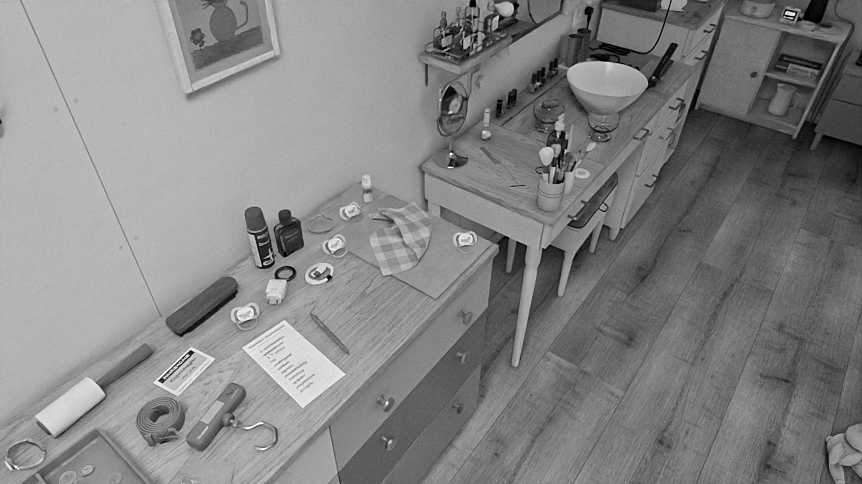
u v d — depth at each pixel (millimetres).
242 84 1203
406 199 1932
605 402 2106
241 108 1226
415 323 1253
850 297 2521
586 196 1910
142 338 1212
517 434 2005
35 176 943
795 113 3597
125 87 1005
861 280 2602
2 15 819
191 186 1202
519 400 2108
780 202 3032
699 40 2619
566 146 1726
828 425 2048
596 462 1932
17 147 904
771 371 2220
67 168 979
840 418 2070
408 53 1620
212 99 1158
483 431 2012
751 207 2997
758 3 3276
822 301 2501
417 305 1292
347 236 1459
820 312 2453
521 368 2214
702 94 3682
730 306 2471
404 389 1352
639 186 2576
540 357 2255
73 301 1088
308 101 1378
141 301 1216
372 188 1622
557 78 2384
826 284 2579
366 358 1181
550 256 2693
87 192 1025
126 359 1129
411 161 1861
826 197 3071
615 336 2339
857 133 3197
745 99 3545
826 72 3237
